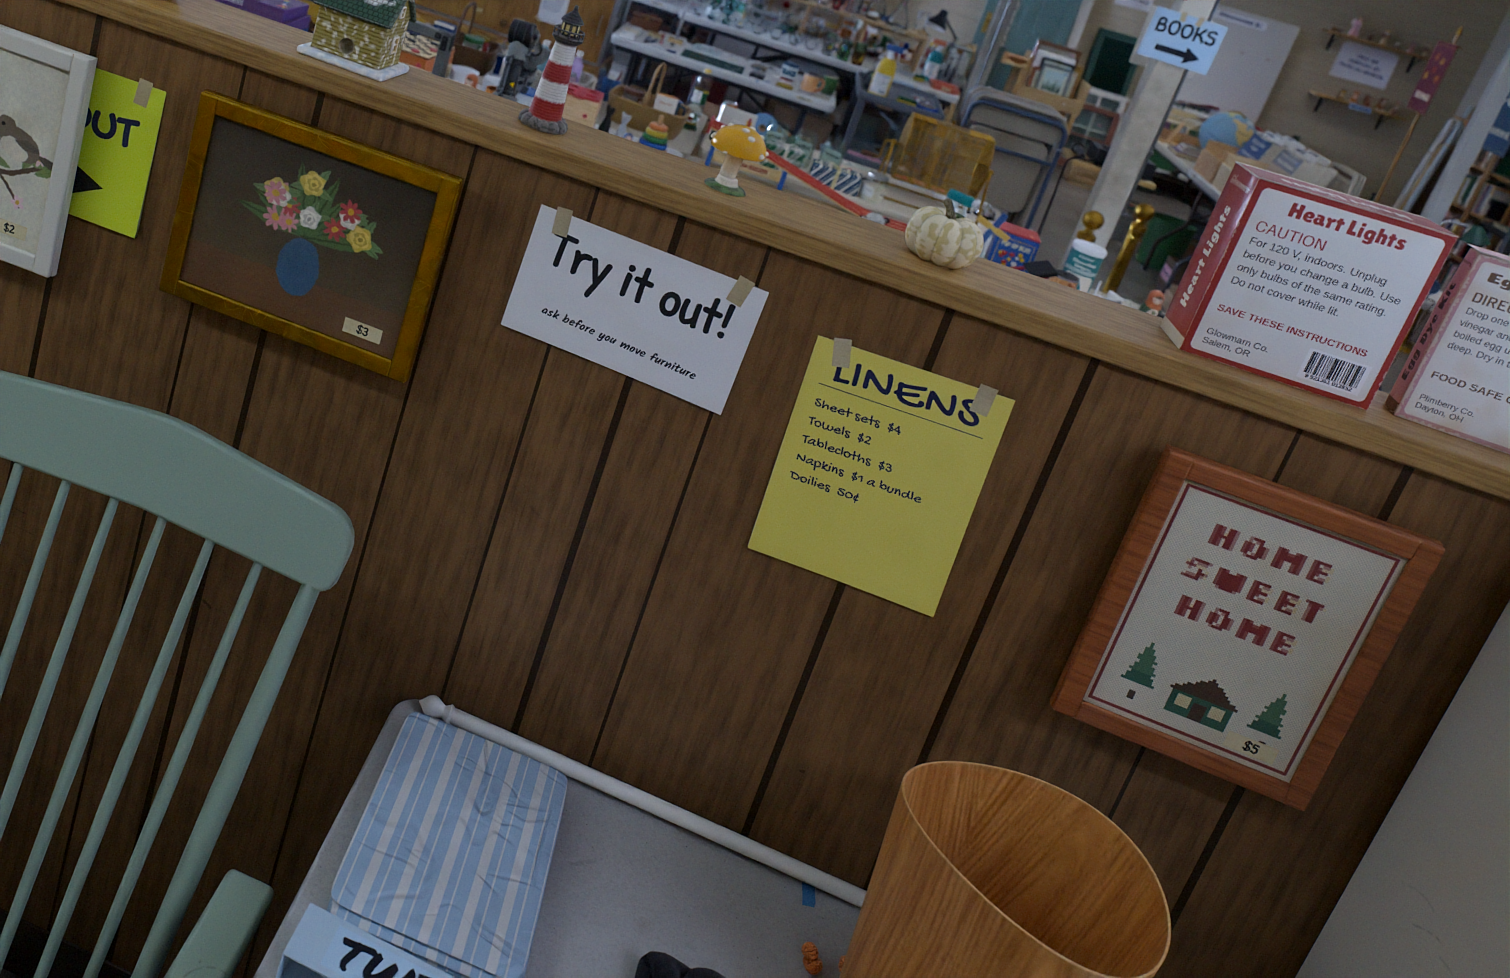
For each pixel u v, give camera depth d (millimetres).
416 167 1447
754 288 1411
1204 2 4432
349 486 1596
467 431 1539
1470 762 1247
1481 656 1281
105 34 1554
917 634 1446
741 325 1423
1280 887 1401
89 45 1562
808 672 1489
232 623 1422
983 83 8289
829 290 1391
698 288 1427
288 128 1476
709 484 1473
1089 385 1343
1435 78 9134
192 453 1444
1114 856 1275
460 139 1454
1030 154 6132
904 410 1396
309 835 1720
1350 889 1358
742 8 8774
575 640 1559
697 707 1535
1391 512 1295
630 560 1518
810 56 7944
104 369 1654
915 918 1183
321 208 1494
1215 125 7541
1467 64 10092
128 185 1584
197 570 1435
